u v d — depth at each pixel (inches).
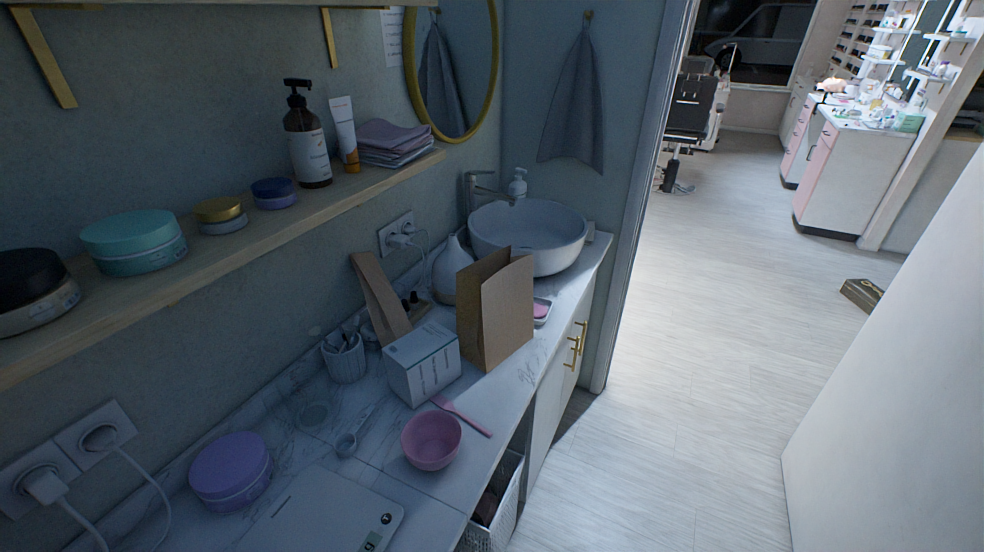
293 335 36.01
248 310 31.35
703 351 92.96
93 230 19.42
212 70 25.03
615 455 71.09
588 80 53.83
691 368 88.52
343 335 37.65
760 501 64.82
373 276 40.41
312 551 25.57
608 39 51.84
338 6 29.76
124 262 19.17
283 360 35.68
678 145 169.09
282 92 29.50
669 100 53.77
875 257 129.65
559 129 59.21
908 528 38.78
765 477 68.16
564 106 57.09
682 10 46.98
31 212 19.50
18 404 20.76
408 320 41.61
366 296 39.70
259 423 34.08
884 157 123.35
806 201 137.47
